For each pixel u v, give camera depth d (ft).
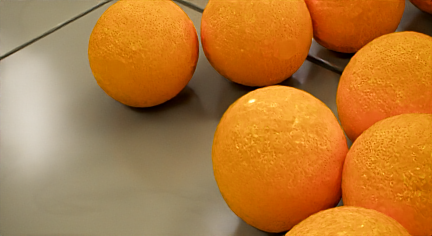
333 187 1.454
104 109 1.983
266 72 1.839
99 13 2.362
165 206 1.683
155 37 1.801
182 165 1.778
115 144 1.868
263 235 1.582
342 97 1.614
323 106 1.504
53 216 1.705
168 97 1.887
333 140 1.459
